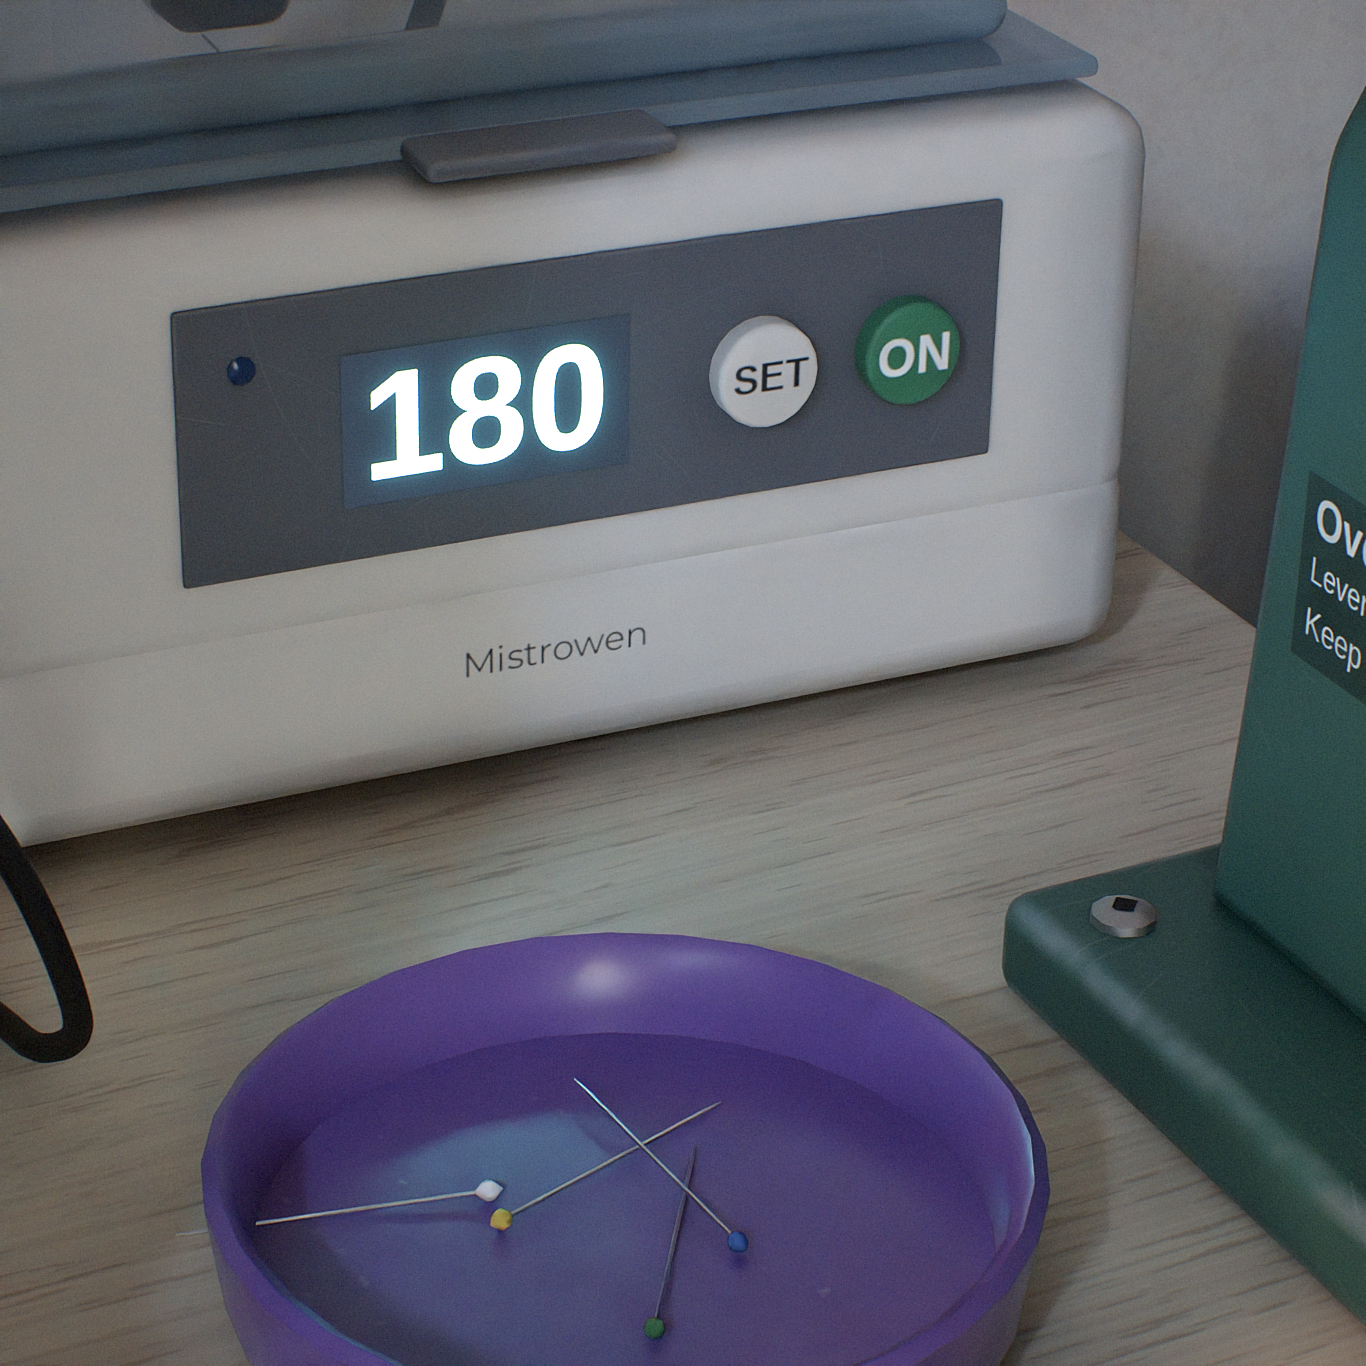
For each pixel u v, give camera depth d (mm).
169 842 526
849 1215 427
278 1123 433
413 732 530
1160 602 609
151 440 490
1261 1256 437
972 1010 489
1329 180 427
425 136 503
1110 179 541
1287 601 452
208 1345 417
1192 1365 417
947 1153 440
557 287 506
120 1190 445
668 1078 454
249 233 486
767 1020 459
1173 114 895
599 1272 416
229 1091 427
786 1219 426
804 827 535
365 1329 405
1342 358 431
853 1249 421
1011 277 541
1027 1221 404
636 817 537
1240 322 935
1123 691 578
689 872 522
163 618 503
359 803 539
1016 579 567
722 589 543
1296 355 949
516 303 505
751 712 569
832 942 505
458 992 455
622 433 521
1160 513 950
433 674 527
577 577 532
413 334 500
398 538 513
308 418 498
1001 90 547
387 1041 450
